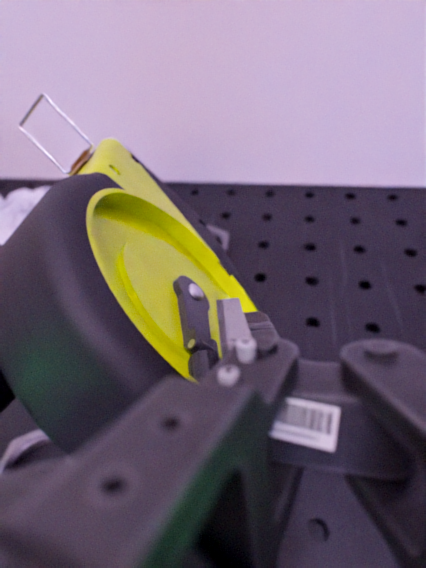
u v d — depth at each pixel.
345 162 0.448
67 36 0.403
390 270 0.356
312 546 0.207
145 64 0.409
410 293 0.333
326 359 0.291
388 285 0.342
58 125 0.481
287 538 0.210
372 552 0.203
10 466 0.242
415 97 0.385
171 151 0.479
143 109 0.446
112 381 0.081
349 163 0.448
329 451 0.059
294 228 0.415
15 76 0.445
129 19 0.380
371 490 0.056
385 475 0.057
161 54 0.399
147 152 0.486
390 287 0.340
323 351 0.297
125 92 0.435
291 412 0.060
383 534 0.053
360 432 0.057
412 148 0.422
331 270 0.362
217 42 0.381
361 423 0.056
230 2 0.355
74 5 0.380
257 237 0.409
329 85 0.391
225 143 0.458
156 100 0.435
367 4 0.338
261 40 0.373
